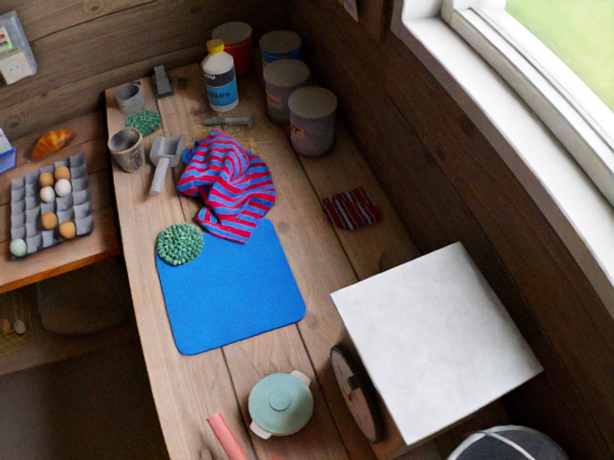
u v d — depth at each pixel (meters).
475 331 0.618
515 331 0.616
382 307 0.640
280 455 0.762
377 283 0.661
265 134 1.184
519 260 0.659
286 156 1.142
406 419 0.554
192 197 1.074
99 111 1.373
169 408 0.804
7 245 1.093
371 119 1.033
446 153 0.775
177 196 1.077
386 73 0.891
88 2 1.087
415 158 0.888
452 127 0.730
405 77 0.824
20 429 1.554
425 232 0.944
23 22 1.041
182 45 1.321
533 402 0.705
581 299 0.543
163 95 1.271
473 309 0.637
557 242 0.564
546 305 0.620
